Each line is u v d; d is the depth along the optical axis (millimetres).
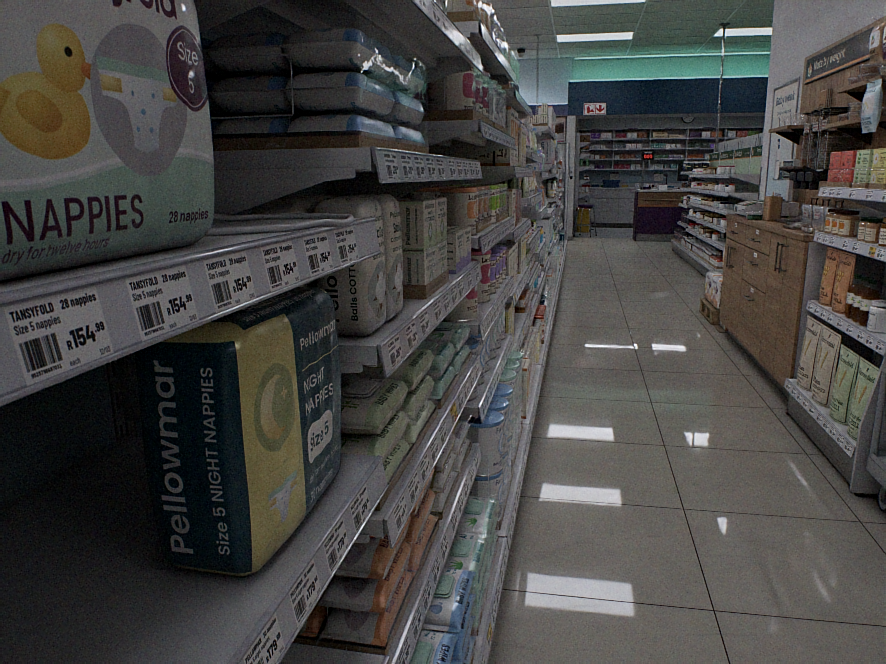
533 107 11969
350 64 858
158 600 590
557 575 2027
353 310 900
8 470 769
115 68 385
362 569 1001
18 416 782
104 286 354
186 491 592
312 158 831
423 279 1191
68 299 329
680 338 4941
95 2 368
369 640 1019
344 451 965
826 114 3811
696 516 2366
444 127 1670
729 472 2712
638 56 12003
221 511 592
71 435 868
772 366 3654
